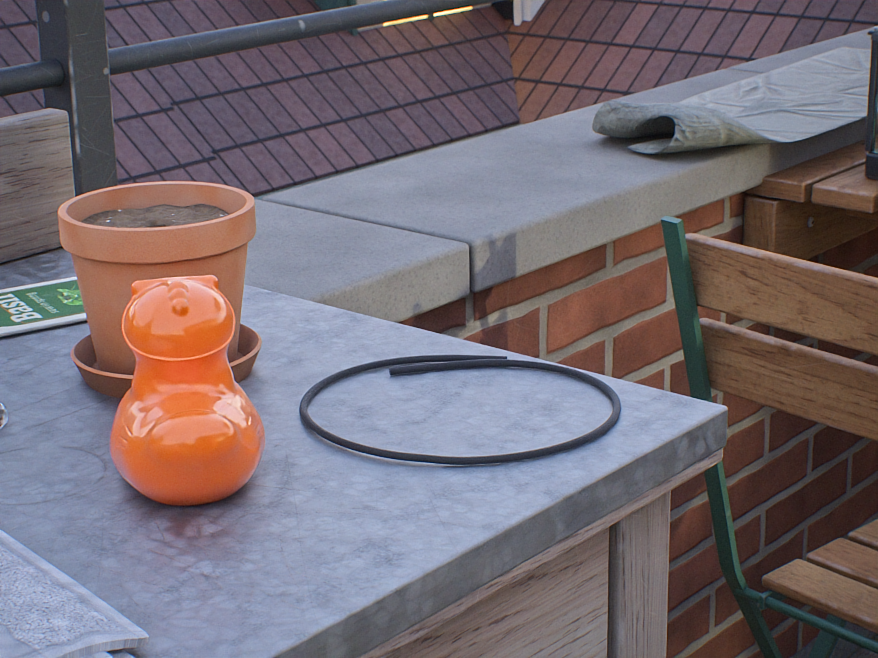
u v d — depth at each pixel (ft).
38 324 3.262
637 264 5.858
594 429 2.712
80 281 2.917
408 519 2.440
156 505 2.500
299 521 2.440
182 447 2.396
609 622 2.854
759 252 4.619
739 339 4.823
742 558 6.860
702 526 6.558
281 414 2.832
